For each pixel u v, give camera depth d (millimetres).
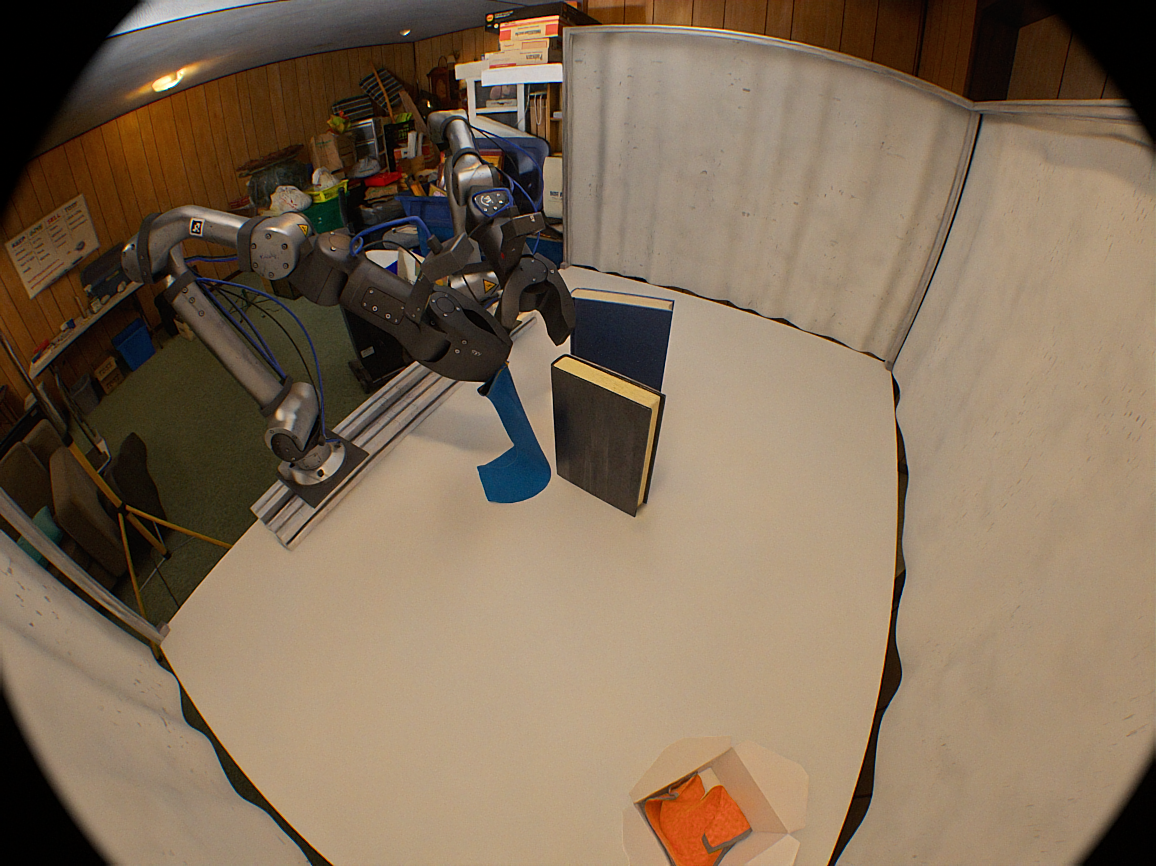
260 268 379
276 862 237
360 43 3318
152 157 2095
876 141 677
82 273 1899
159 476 1750
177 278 366
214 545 1508
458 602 559
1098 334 224
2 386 1314
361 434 751
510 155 2075
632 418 532
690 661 511
